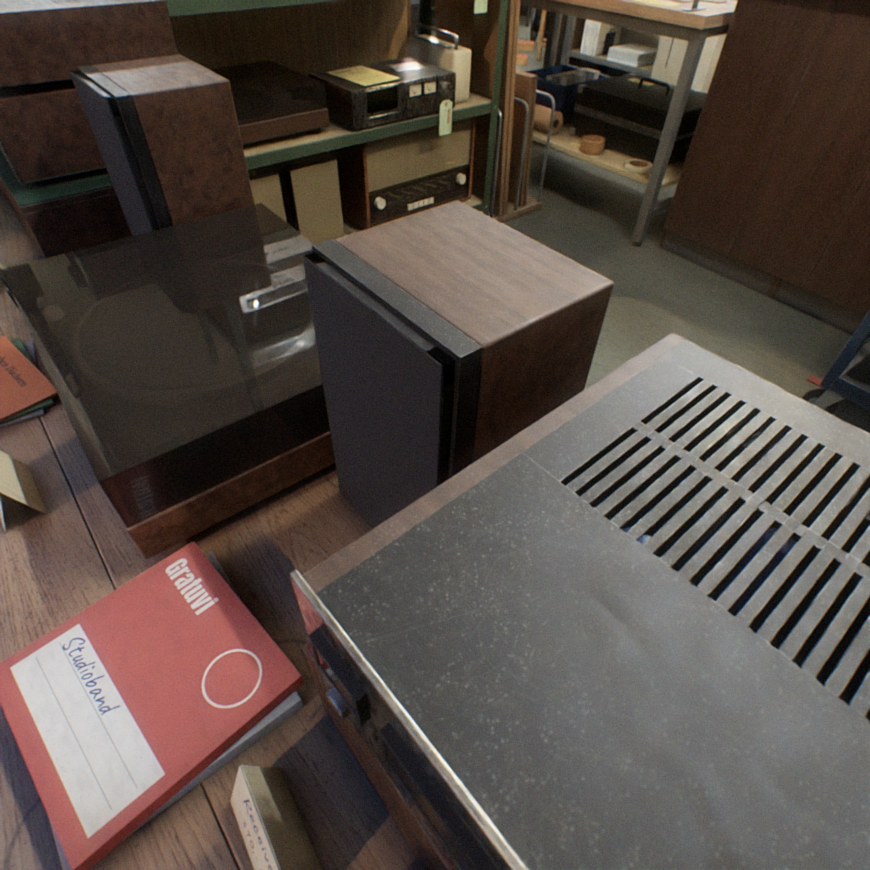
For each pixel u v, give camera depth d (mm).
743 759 213
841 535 287
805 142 1790
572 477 409
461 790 202
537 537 282
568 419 343
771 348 1878
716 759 212
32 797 429
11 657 470
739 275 2159
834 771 211
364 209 2074
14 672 462
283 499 636
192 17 1763
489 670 234
